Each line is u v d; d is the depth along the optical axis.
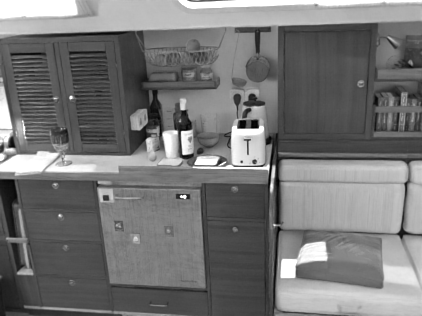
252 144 2.192
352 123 2.385
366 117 2.365
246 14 2.195
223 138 2.695
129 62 2.444
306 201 2.462
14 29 2.406
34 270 2.547
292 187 2.455
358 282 2.071
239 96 2.646
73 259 2.484
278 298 2.101
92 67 2.357
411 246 2.395
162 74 2.621
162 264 2.395
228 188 2.213
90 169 2.319
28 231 2.467
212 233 2.307
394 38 2.268
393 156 2.394
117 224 2.349
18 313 2.740
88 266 2.485
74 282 2.533
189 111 2.786
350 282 2.085
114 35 2.296
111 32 2.469
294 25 2.269
